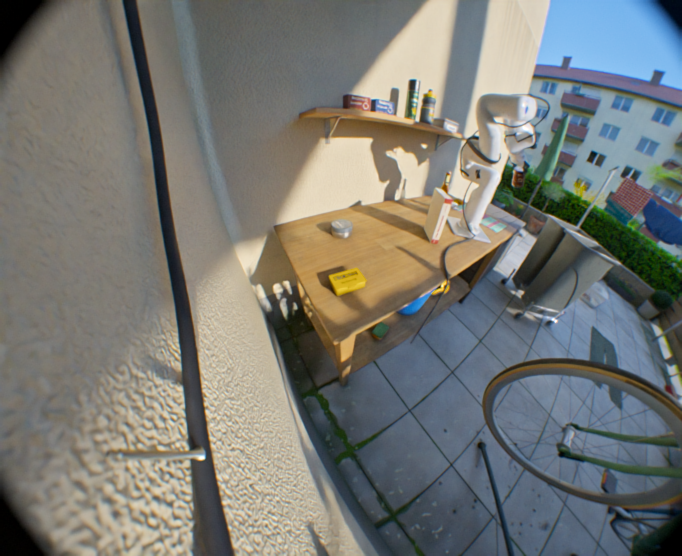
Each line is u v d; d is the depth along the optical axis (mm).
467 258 609
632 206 806
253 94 393
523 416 718
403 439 735
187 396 97
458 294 1245
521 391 839
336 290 441
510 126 422
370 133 693
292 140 567
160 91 151
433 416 814
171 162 210
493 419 505
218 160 473
